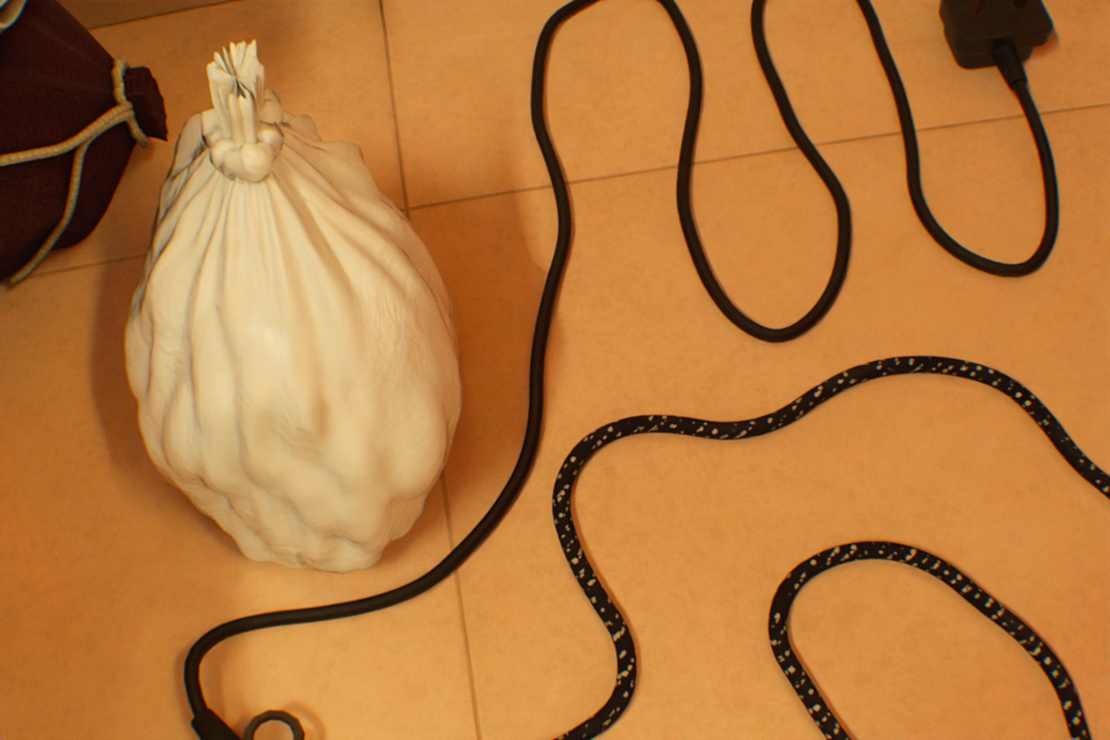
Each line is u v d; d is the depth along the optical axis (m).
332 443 0.388
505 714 0.426
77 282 0.516
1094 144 0.522
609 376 0.483
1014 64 0.522
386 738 0.424
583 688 0.429
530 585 0.447
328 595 0.449
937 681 0.423
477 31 0.566
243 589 0.451
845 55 0.550
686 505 0.458
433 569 0.446
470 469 0.469
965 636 0.429
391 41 0.566
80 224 0.505
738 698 0.424
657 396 0.478
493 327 0.496
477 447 0.472
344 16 0.575
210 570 0.455
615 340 0.490
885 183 0.518
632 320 0.494
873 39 0.549
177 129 0.550
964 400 0.471
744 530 0.452
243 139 0.362
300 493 0.397
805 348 0.484
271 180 0.370
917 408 0.470
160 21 0.582
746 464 0.464
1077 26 0.553
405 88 0.553
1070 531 0.444
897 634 0.431
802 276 0.499
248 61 0.363
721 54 0.553
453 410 0.417
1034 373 0.474
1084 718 0.413
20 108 0.440
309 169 0.382
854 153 0.525
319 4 0.580
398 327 0.385
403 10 0.575
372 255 0.388
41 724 0.431
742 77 0.547
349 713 0.429
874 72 0.545
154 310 0.394
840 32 0.556
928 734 0.415
